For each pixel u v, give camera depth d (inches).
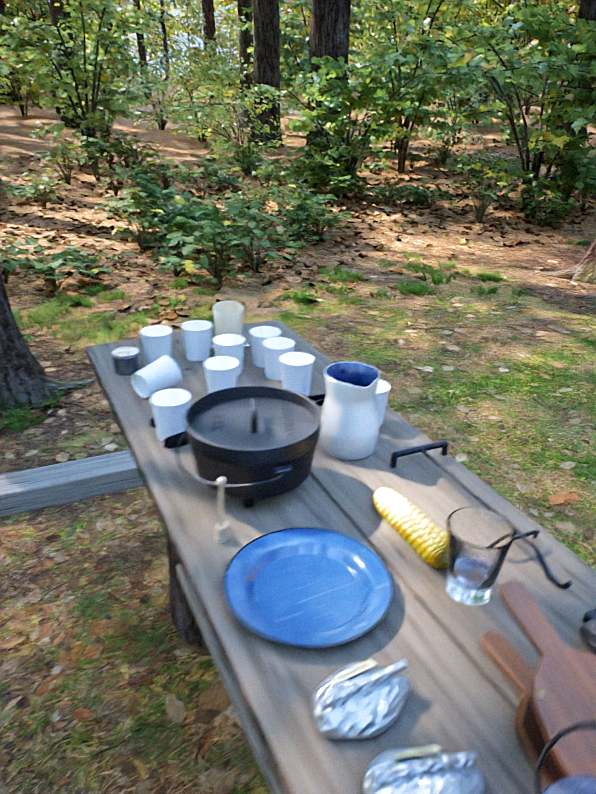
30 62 350.08
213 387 54.72
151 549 84.85
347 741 27.61
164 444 47.94
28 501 91.07
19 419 113.37
